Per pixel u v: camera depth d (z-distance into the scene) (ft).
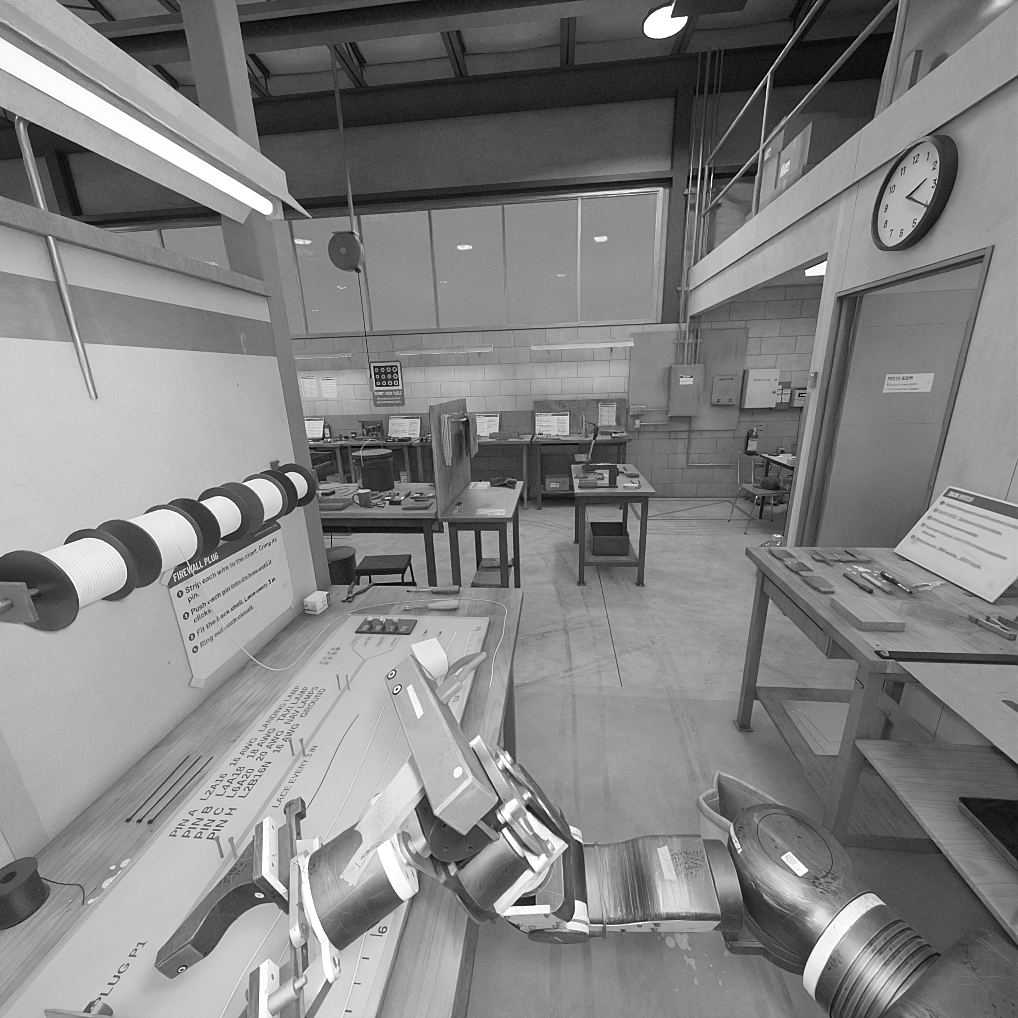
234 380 3.936
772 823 1.398
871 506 8.991
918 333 8.020
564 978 4.123
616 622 10.029
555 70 15.984
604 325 18.135
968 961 1.013
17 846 2.353
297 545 4.883
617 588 11.625
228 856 2.333
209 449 3.654
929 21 8.567
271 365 4.443
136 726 3.022
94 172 18.831
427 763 0.825
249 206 2.947
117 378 2.893
